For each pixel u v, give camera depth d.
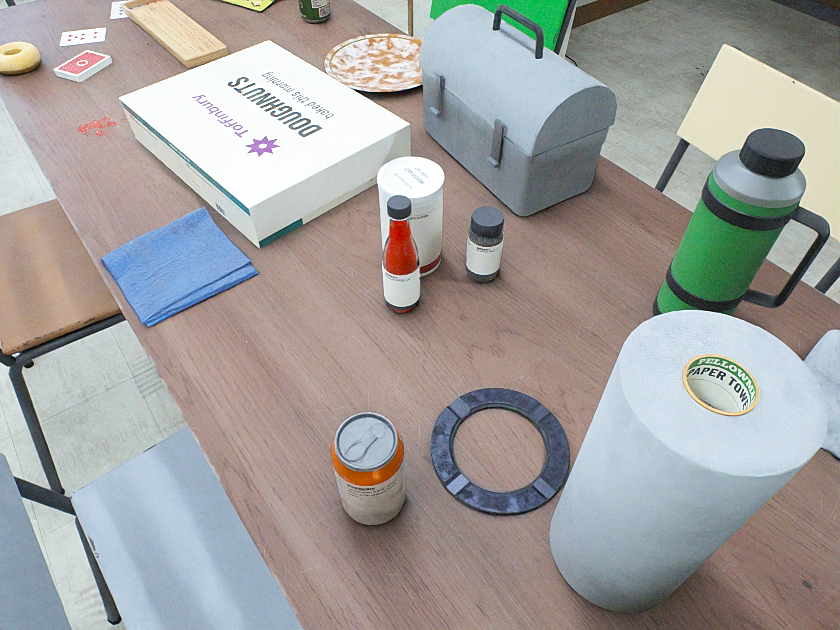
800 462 0.346
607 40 2.859
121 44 1.267
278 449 0.660
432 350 0.747
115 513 0.897
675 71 2.669
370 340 0.758
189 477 0.934
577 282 0.822
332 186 0.894
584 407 0.694
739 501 0.366
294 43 1.270
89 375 1.616
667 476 0.369
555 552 0.573
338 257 0.854
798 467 0.345
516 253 0.859
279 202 0.839
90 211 0.918
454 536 0.598
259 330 0.768
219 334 0.764
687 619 0.549
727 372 0.399
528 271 0.836
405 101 1.122
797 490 0.629
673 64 2.710
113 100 1.124
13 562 0.654
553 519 0.587
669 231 0.889
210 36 1.247
